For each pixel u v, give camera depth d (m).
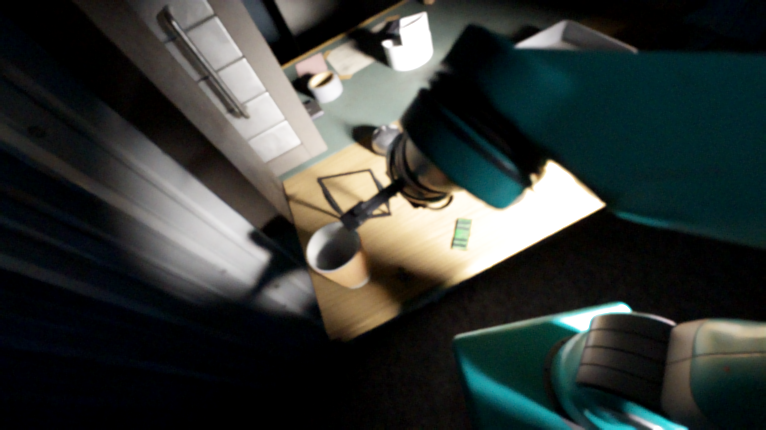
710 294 1.200
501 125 0.123
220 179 0.571
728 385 0.218
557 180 0.566
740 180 0.093
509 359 0.508
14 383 0.798
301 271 0.917
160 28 0.529
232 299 0.883
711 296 1.196
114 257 0.637
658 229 1.379
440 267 0.570
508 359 0.508
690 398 0.243
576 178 0.118
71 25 0.358
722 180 0.095
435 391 1.300
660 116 0.099
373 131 0.834
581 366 0.342
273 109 0.701
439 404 1.271
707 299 1.195
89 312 0.719
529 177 0.139
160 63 0.481
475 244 0.574
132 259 0.657
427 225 0.626
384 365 1.415
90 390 0.950
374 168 0.758
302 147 0.797
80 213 0.545
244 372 1.276
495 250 0.556
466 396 0.505
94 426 1.126
